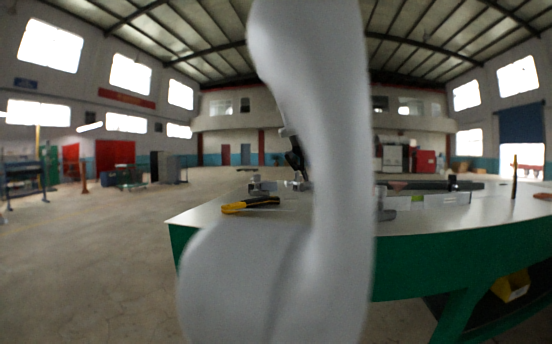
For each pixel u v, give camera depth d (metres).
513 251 0.350
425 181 1.034
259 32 0.107
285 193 0.911
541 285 0.424
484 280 0.375
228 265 0.087
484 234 0.370
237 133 18.599
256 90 17.963
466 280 0.386
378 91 16.349
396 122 14.979
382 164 10.962
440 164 10.458
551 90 3.856
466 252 0.383
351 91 0.086
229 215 0.580
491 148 9.794
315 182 0.088
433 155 10.412
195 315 0.080
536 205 0.416
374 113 15.202
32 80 3.777
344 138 0.080
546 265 0.527
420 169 10.629
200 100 18.860
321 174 0.083
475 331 0.446
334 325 0.063
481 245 0.373
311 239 0.093
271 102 17.873
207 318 0.077
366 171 0.083
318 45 0.086
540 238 0.320
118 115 9.668
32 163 2.590
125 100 9.965
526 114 6.261
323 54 0.085
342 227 0.072
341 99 0.083
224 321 0.074
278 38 0.097
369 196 0.083
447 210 0.543
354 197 0.075
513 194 0.561
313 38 0.087
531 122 5.928
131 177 6.936
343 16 0.095
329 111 0.083
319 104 0.086
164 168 6.952
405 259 0.412
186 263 0.093
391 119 15.024
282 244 0.093
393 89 16.099
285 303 0.071
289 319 0.067
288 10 0.092
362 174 0.080
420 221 0.472
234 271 0.085
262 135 18.173
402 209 0.579
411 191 0.914
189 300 0.083
